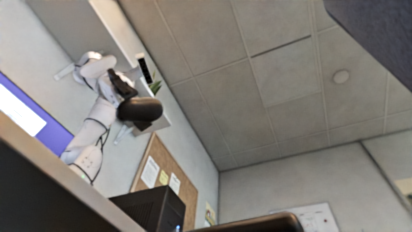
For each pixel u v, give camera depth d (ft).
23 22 3.328
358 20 0.681
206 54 6.920
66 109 3.602
